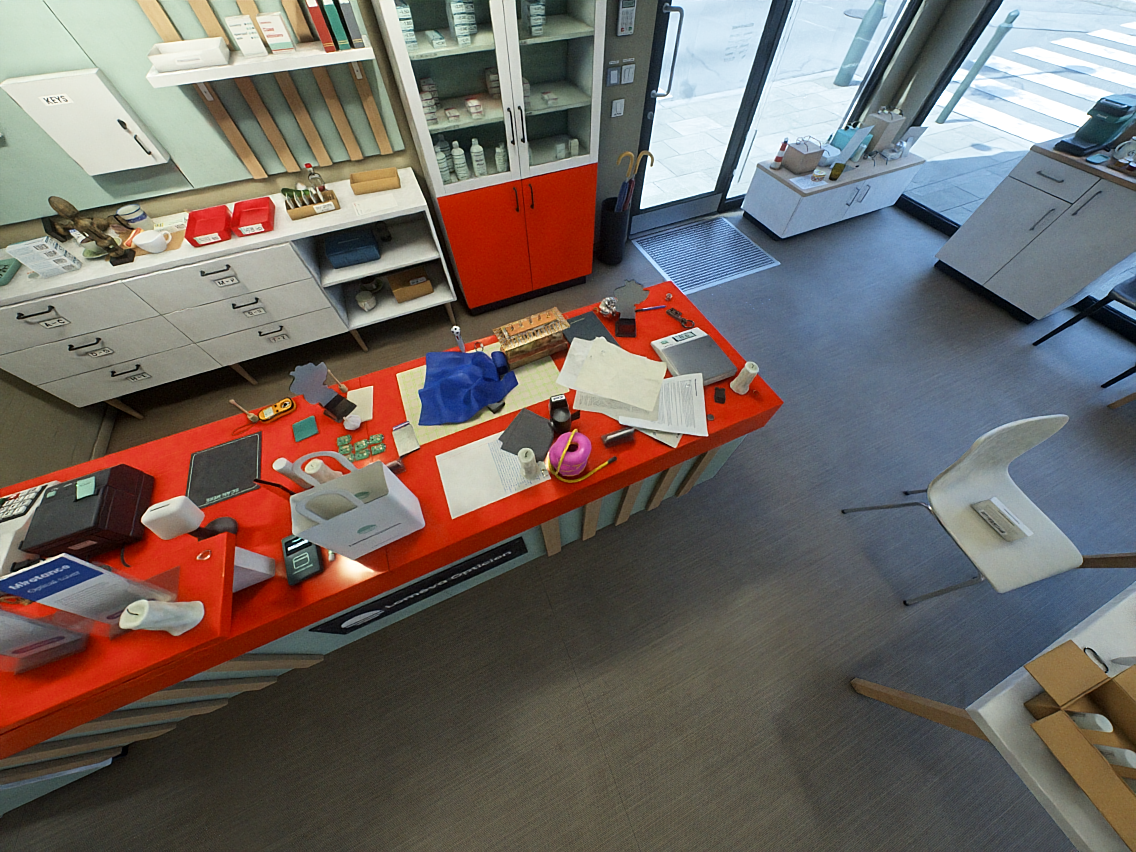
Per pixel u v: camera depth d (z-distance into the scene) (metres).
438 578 1.244
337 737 1.467
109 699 0.876
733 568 1.794
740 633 1.646
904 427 2.216
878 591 1.732
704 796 1.365
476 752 1.438
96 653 0.719
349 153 2.011
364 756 1.435
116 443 2.212
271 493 1.089
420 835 1.318
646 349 1.385
